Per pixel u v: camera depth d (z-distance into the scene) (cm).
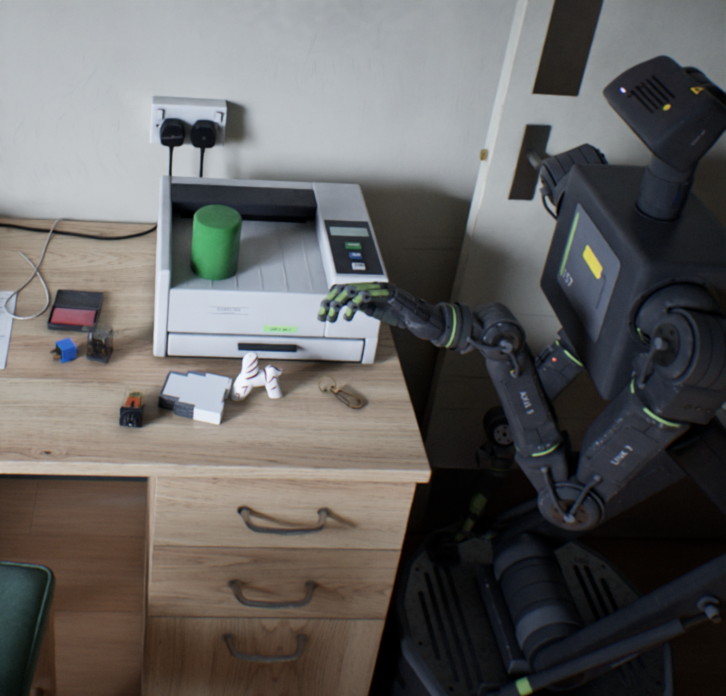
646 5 177.1
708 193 196.5
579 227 154.9
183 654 177.6
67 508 237.8
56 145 202.8
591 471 143.7
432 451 226.0
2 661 151.0
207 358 175.0
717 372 127.4
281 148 205.6
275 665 180.2
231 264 169.4
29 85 196.3
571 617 179.5
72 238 203.5
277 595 171.3
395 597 194.4
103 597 217.8
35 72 195.1
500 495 233.5
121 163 205.5
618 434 138.9
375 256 173.0
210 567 167.2
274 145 205.1
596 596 197.8
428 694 179.7
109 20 190.7
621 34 179.5
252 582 169.4
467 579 198.9
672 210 144.2
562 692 179.5
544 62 181.3
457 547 201.1
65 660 204.4
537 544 192.7
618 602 197.0
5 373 167.7
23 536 229.9
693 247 139.6
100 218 211.5
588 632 173.3
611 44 180.4
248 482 158.3
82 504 239.2
